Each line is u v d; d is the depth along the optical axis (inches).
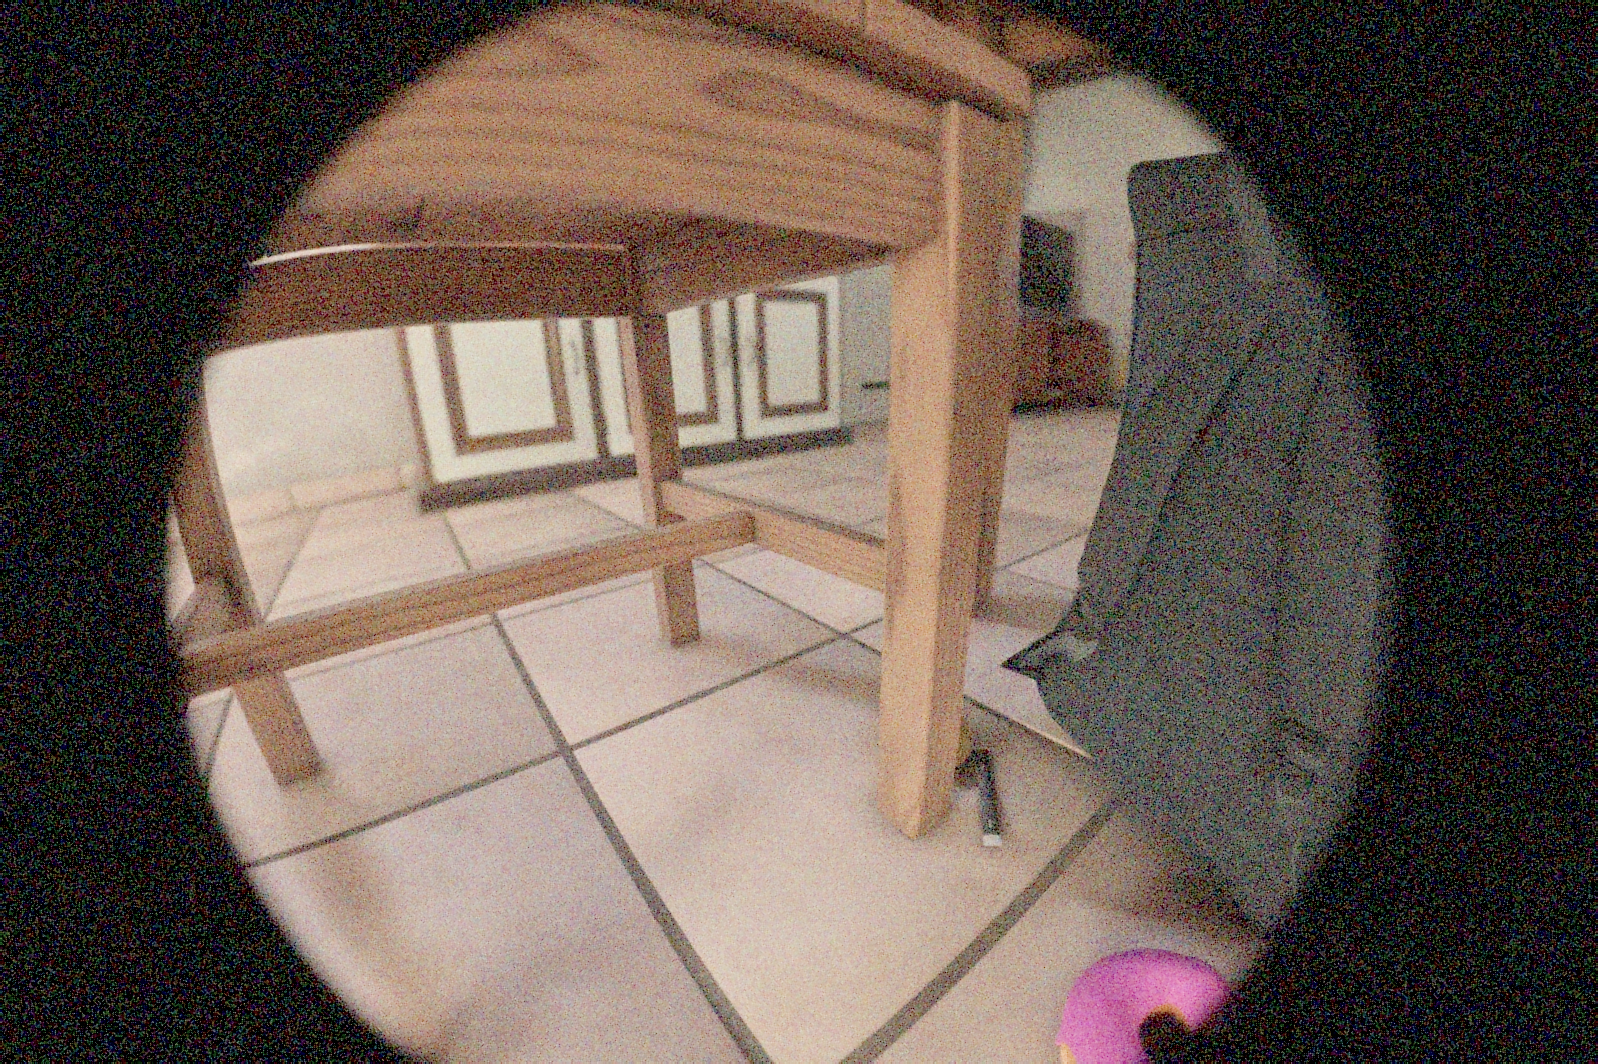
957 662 12.87
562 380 58.43
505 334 53.86
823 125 7.26
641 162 5.96
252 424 54.16
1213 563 12.48
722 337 68.57
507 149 5.08
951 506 11.01
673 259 17.25
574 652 25.02
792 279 13.37
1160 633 14.03
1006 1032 9.45
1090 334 129.44
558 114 5.25
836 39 6.53
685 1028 9.91
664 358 20.98
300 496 59.27
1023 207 22.96
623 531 43.93
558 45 4.96
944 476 10.66
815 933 11.91
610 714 20.34
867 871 13.48
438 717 20.26
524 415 57.31
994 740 18.06
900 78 7.69
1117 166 19.77
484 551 40.42
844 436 85.14
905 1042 9.49
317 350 56.56
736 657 24.03
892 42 6.64
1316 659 8.56
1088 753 16.24
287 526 52.72
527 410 57.36
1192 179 10.87
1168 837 13.54
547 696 21.60
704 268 15.99
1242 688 11.44
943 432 10.37
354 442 61.85
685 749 18.30
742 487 58.33
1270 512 10.90
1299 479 8.82
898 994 10.44
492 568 13.12
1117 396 150.58
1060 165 21.45
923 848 14.06
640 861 14.00
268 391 54.37
